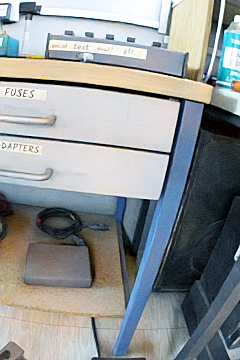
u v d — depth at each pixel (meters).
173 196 0.442
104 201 1.103
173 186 0.434
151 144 0.394
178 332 0.773
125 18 0.805
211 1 0.491
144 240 1.196
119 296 0.689
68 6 0.791
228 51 0.460
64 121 0.374
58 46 0.399
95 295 0.680
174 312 0.865
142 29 0.838
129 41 0.416
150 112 0.374
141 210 1.073
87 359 0.641
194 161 0.731
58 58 0.409
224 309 0.361
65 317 0.788
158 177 0.416
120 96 0.363
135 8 0.805
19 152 0.388
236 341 0.499
